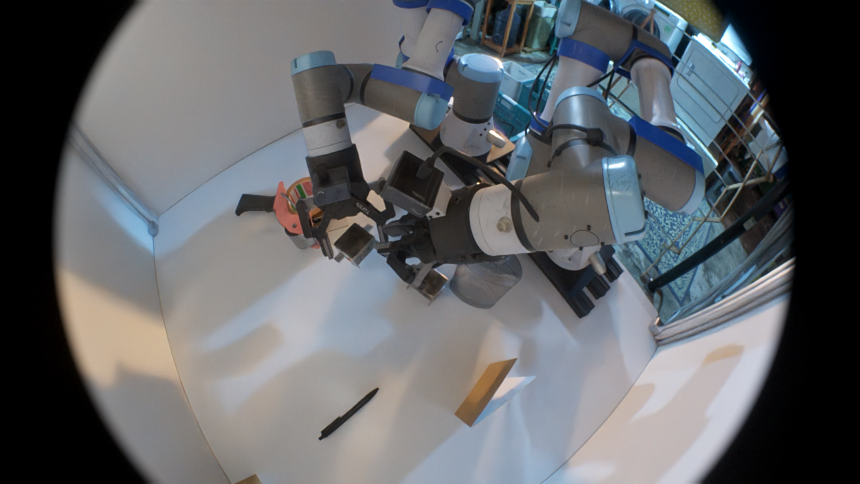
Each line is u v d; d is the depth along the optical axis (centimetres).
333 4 47.3
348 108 74.9
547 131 23.5
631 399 38.4
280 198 52.3
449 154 62.6
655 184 20.3
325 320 47.9
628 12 171.1
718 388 18.8
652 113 22.3
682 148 19.1
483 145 60.6
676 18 126.9
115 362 21.8
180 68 35.6
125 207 42.0
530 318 49.6
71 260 18.7
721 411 15.1
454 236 24.9
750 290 22.8
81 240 22.6
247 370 42.0
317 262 53.0
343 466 35.6
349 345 46.1
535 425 40.1
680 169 18.8
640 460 21.7
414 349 46.4
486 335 48.0
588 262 48.4
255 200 54.0
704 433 15.1
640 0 147.3
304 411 39.8
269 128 64.2
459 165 61.1
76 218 21.9
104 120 27.1
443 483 35.0
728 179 153.3
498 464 36.7
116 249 34.3
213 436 34.1
